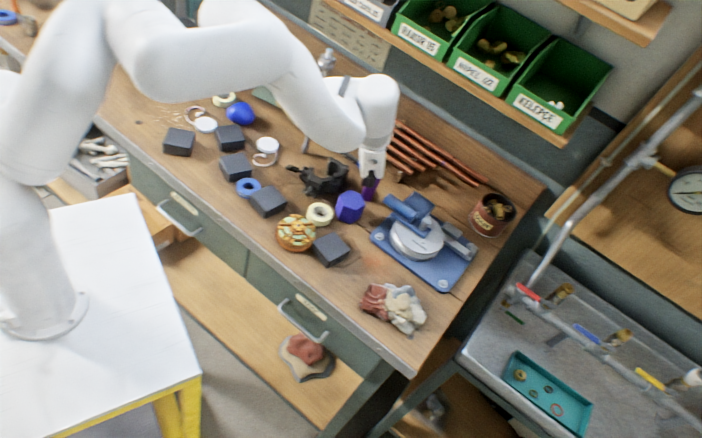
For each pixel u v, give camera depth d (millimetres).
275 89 704
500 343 1144
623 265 1165
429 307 995
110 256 894
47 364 753
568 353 1174
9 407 705
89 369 763
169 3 1207
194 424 1029
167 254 1721
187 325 1768
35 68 510
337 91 807
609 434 1063
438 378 1162
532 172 1218
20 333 763
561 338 1129
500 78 917
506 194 1270
